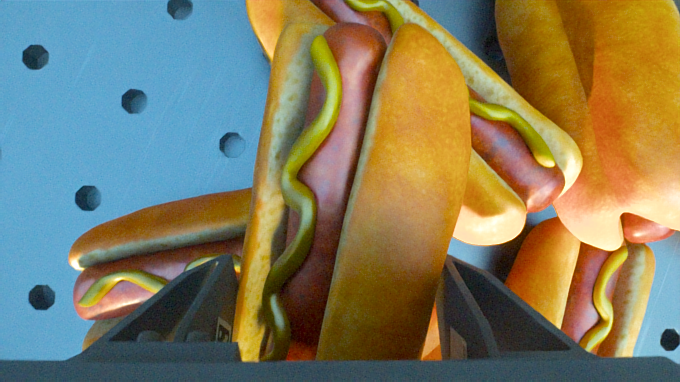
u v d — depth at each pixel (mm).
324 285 118
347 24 112
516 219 136
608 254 185
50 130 204
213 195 185
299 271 119
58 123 204
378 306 110
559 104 167
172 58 210
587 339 180
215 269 120
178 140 209
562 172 144
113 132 206
